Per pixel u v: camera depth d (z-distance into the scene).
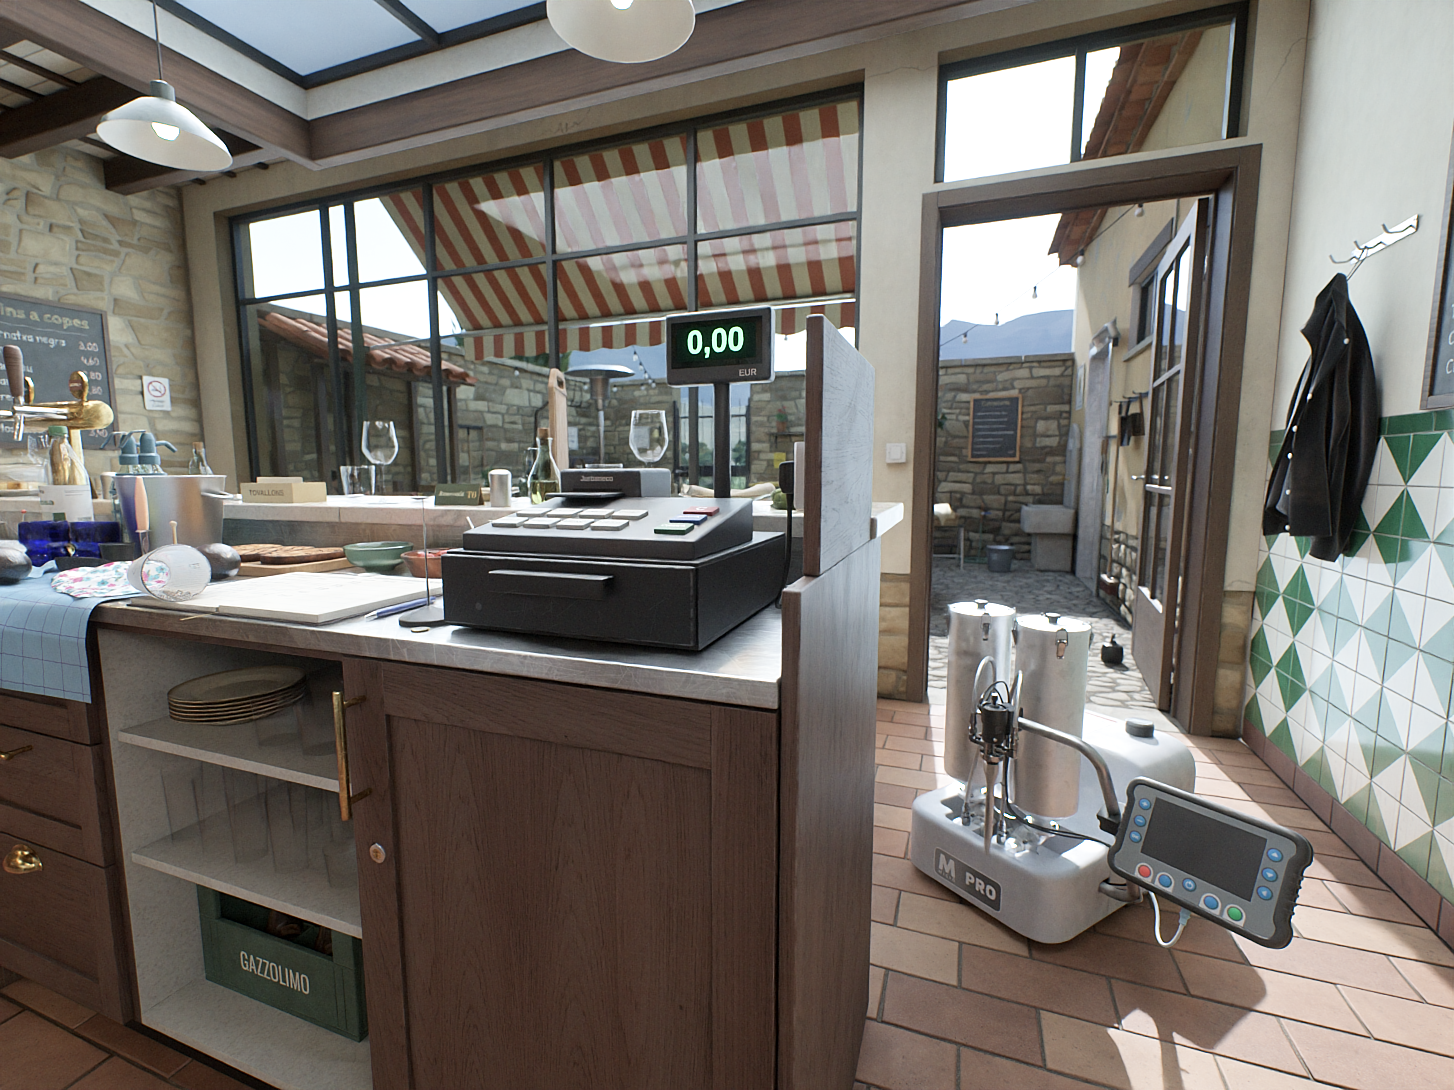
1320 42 2.282
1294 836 1.138
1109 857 1.340
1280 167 2.445
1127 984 1.419
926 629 3.194
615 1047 0.804
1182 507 2.887
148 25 2.986
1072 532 6.914
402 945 0.915
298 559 1.371
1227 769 2.422
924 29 2.816
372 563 1.376
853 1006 1.146
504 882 0.839
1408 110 1.794
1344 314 1.897
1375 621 1.844
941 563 7.781
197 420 4.738
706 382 1.046
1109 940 1.550
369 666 0.872
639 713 0.730
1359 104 2.029
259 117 3.460
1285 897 1.120
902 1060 1.238
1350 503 1.949
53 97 3.396
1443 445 1.608
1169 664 2.971
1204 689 2.701
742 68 2.891
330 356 4.376
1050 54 2.763
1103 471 5.616
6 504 2.090
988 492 8.075
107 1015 1.212
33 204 3.864
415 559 1.285
